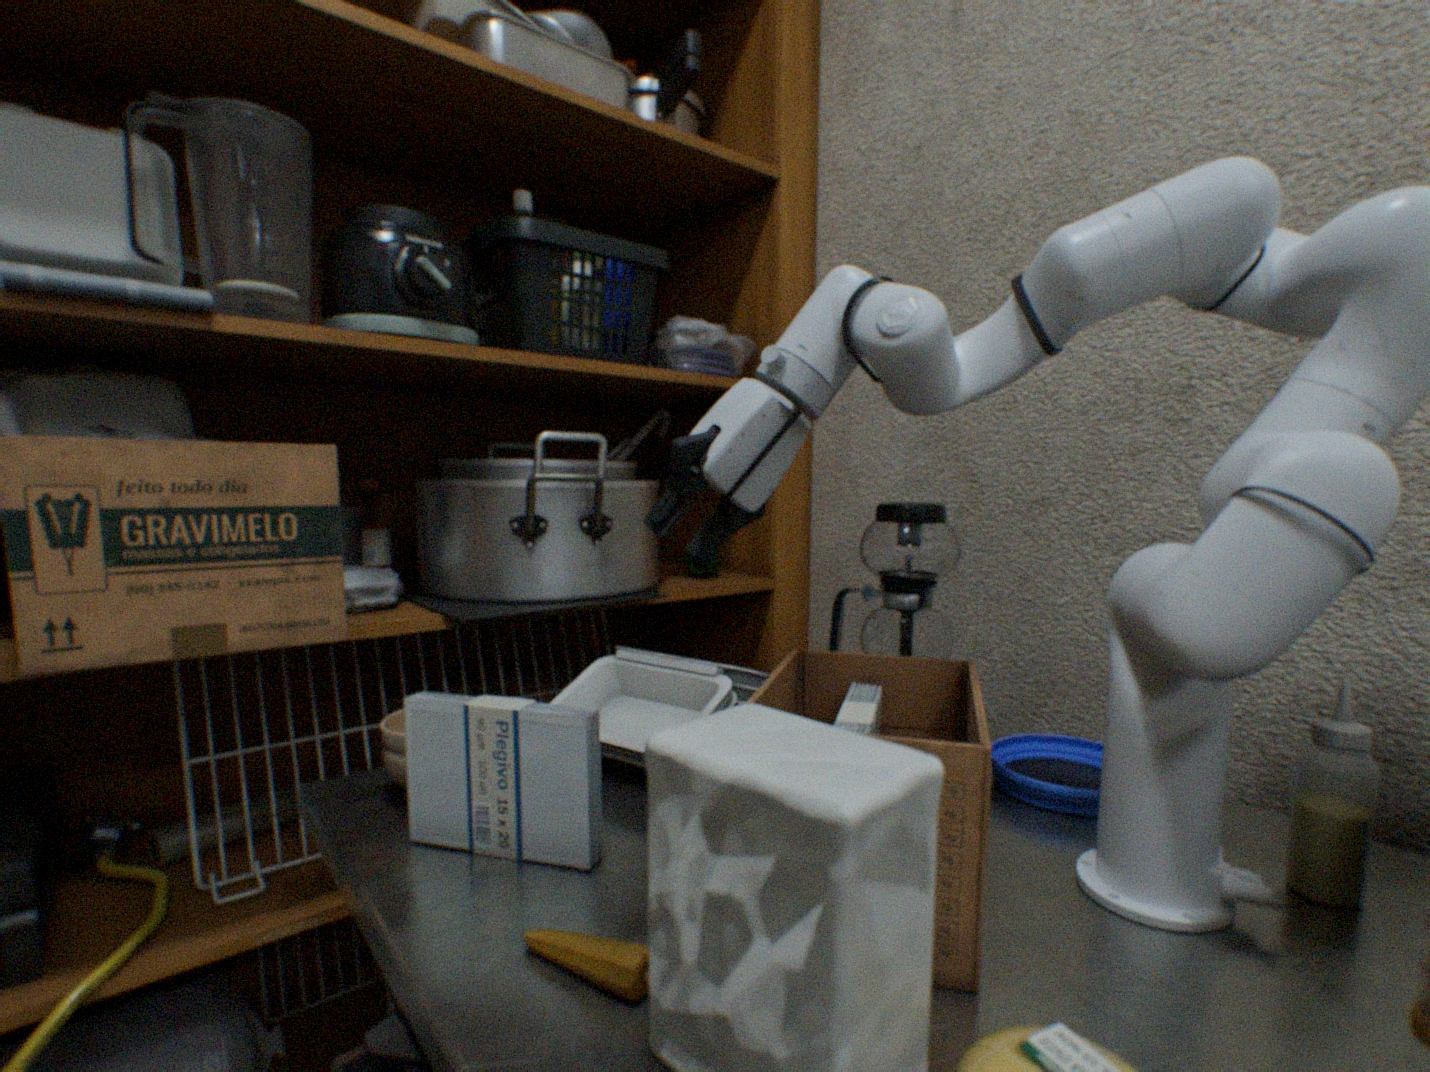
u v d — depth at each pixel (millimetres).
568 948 541
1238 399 913
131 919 952
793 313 1408
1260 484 511
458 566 1118
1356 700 846
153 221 922
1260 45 871
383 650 1420
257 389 1249
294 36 929
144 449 748
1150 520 1002
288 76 1023
